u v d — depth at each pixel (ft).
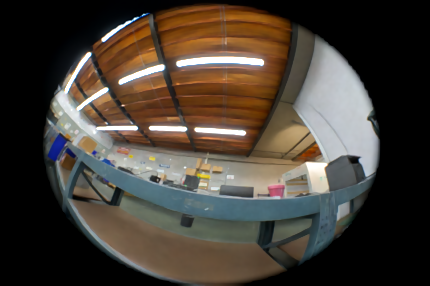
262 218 0.828
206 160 23.219
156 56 6.754
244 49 5.657
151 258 0.591
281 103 9.939
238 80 9.106
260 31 3.314
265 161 21.712
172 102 13.301
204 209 0.974
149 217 4.432
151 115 16.377
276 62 6.017
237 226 5.704
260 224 2.218
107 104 13.869
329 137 4.541
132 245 0.771
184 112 14.943
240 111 13.165
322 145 5.232
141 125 19.729
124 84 10.023
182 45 5.755
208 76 9.198
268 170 20.728
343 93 2.394
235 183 19.575
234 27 3.484
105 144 26.407
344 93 2.304
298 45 3.071
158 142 24.721
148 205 7.405
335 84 2.770
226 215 0.910
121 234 0.972
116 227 1.145
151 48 5.263
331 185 1.909
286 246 1.101
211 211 0.954
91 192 2.223
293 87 7.554
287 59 4.889
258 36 3.661
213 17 2.502
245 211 0.920
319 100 5.109
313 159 16.955
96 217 0.992
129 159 24.973
